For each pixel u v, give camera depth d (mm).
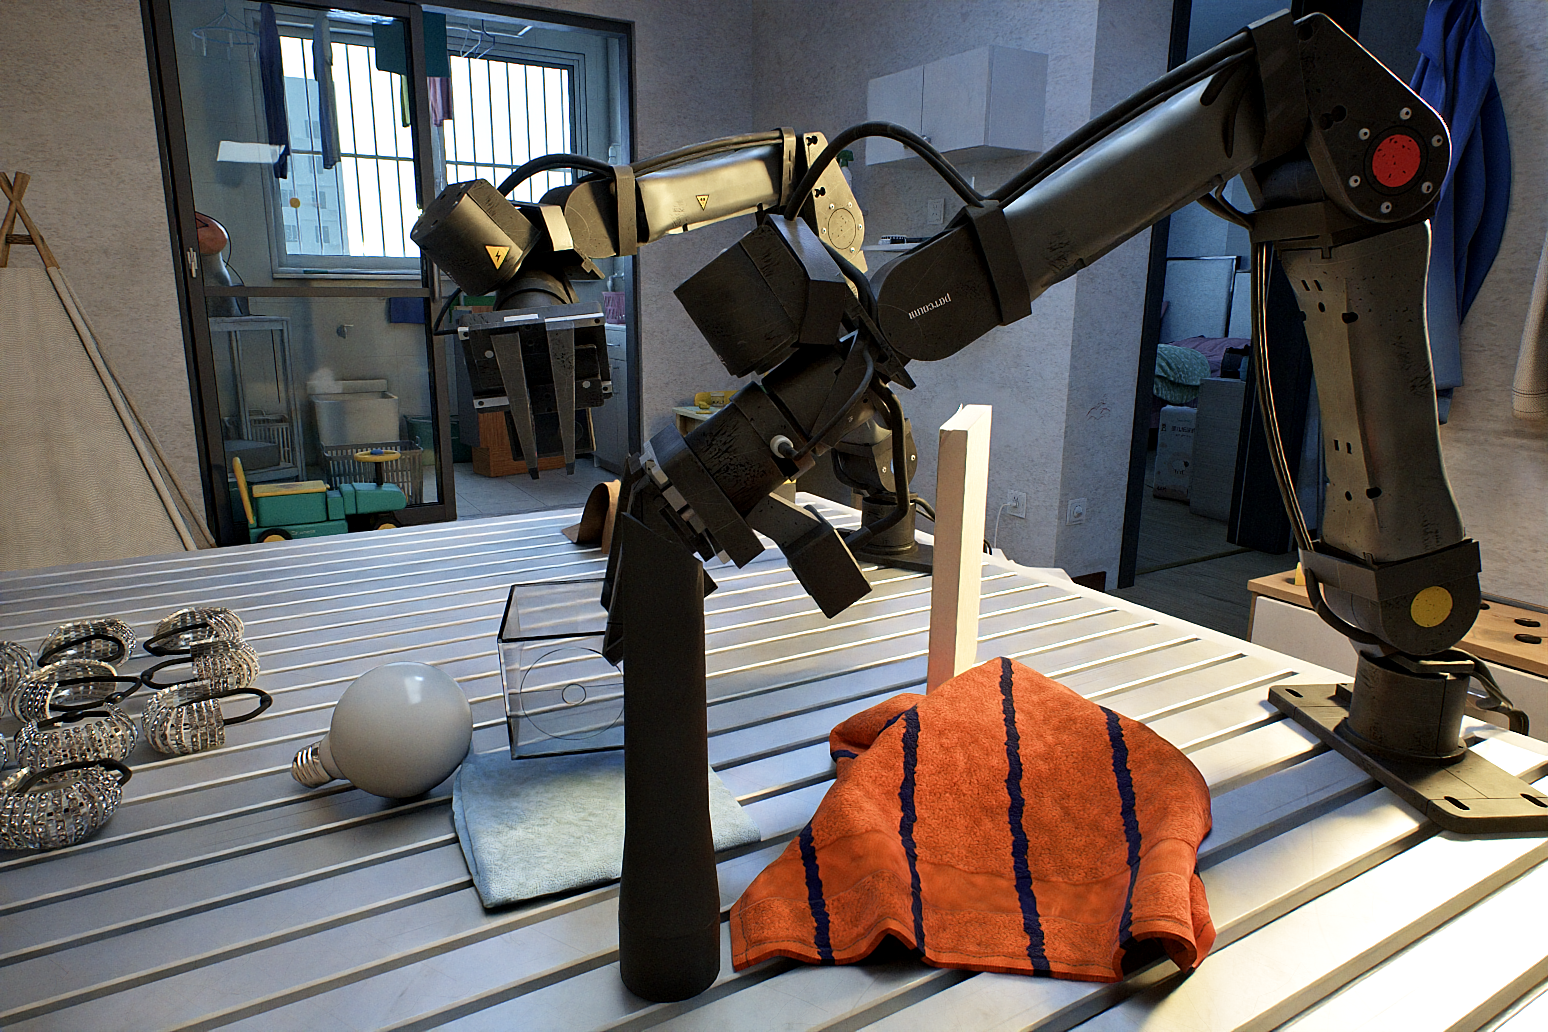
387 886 489
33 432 2815
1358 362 555
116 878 495
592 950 444
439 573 1021
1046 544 3150
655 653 389
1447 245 1741
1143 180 517
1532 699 1511
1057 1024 409
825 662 788
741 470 532
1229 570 3548
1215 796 600
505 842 512
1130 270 3036
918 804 510
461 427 5141
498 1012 405
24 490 2790
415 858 513
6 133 3135
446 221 682
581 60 5744
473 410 5012
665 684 393
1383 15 3429
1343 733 641
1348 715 659
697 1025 399
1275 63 485
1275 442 618
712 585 529
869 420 1006
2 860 508
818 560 547
